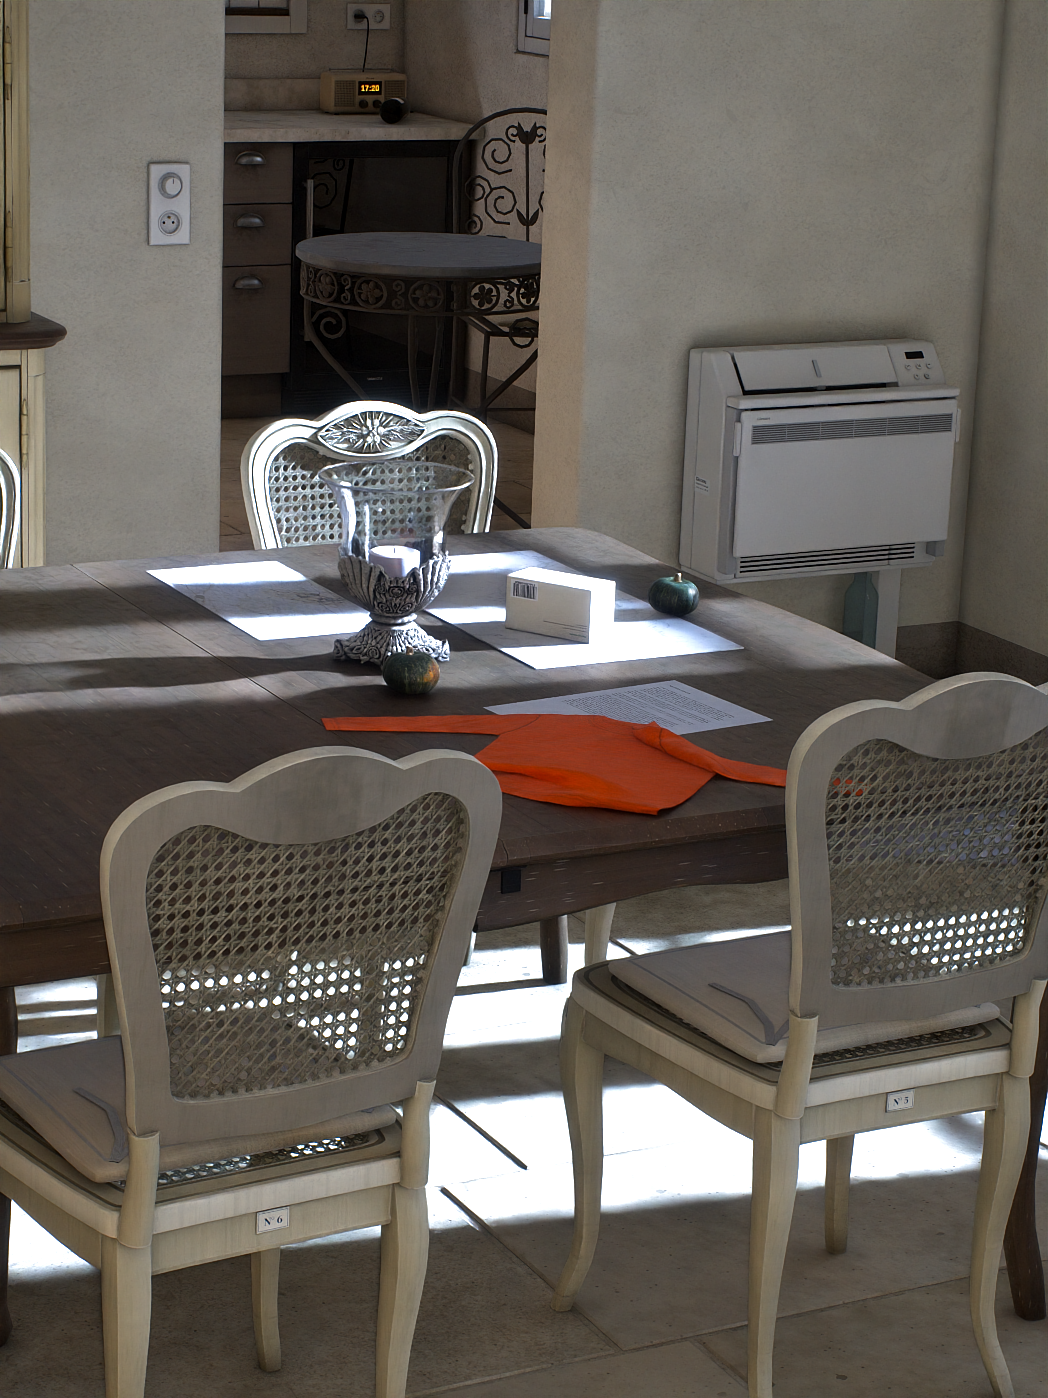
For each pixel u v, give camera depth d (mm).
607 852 3457
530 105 9571
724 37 6383
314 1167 3260
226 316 9646
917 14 6584
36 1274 4008
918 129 6658
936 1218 4270
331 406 9957
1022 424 6760
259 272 9660
